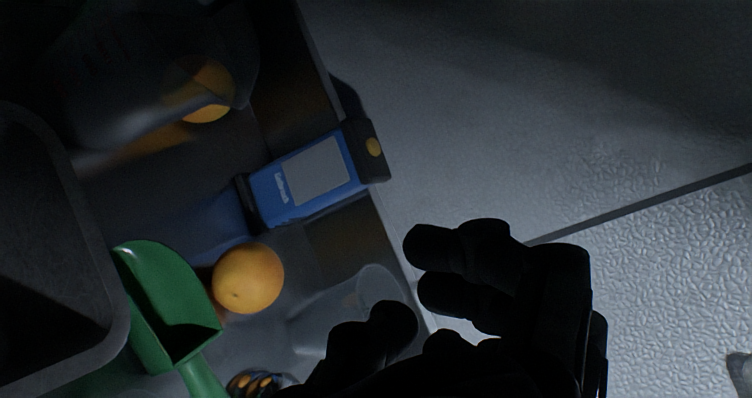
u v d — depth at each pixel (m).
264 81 0.807
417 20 0.741
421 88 0.751
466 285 0.227
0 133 0.476
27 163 0.487
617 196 0.673
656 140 0.649
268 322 0.721
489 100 0.717
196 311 0.616
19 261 0.502
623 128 0.661
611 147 0.668
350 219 0.781
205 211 0.709
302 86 0.784
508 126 0.712
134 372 0.585
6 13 0.619
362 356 0.213
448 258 0.214
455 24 0.722
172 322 0.618
